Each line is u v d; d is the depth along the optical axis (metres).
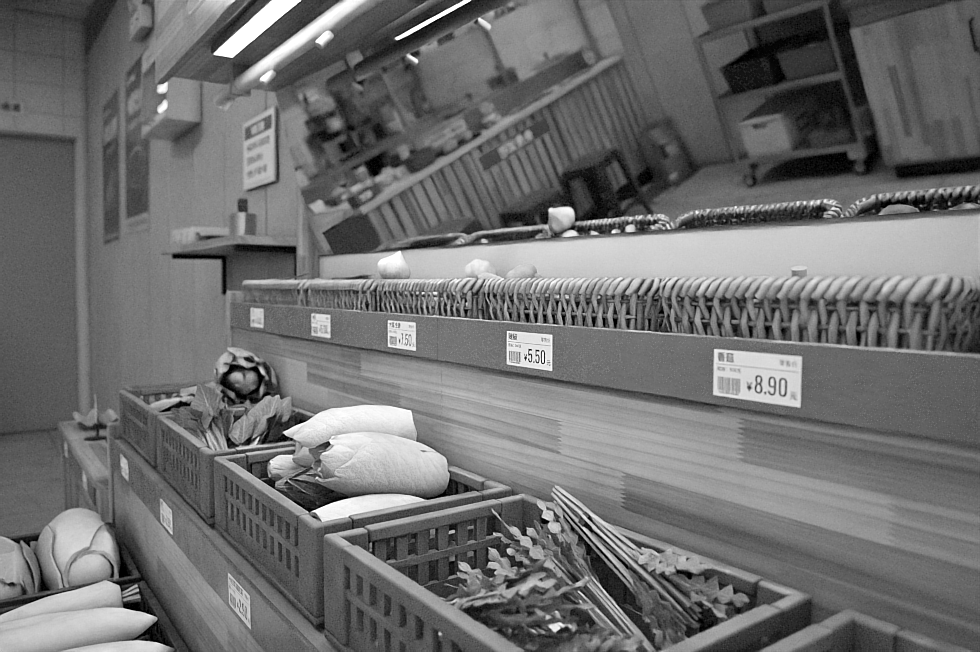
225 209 2.421
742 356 0.558
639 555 0.585
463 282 0.908
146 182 3.423
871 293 0.496
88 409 5.184
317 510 0.741
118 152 4.033
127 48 3.814
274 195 2.042
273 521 0.765
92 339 5.074
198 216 2.699
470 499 0.756
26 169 4.965
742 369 0.558
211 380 2.422
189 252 2.184
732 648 0.454
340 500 0.768
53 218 5.075
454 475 0.856
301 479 0.826
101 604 1.046
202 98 2.629
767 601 0.526
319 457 0.827
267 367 1.400
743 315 0.587
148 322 3.481
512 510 0.745
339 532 0.642
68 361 5.166
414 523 0.675
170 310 3.100
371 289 1.124
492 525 0.774
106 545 1.233
